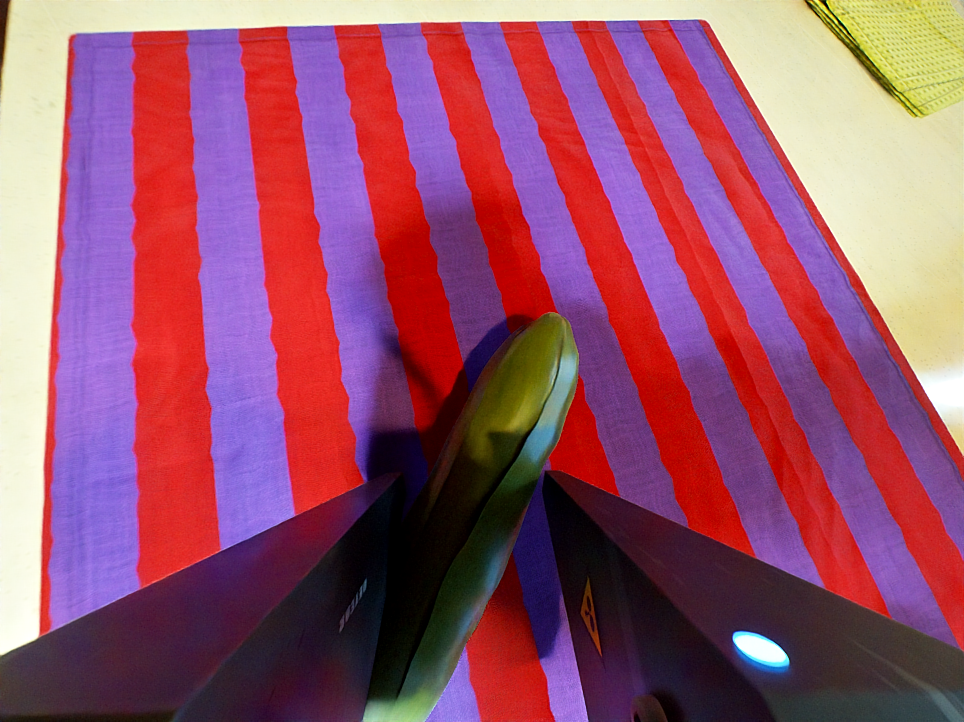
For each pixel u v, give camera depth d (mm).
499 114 192
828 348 176
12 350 129
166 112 165
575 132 196
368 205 165
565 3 229
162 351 134
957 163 236
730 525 144
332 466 130
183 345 136
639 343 163
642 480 145
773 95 230
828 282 189
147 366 132
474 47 204
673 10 243
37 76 162
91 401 126
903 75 244
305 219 158
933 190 224
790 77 238
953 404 178
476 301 158
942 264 206
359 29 197
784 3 264
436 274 159
